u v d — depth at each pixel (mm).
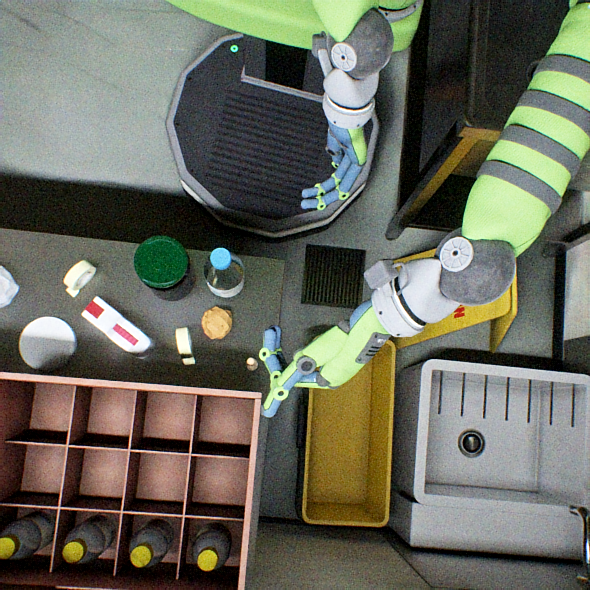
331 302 2076
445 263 589
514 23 1684
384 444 1818
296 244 2098
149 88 2133
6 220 2028
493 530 1701
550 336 2127
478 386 2050
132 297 1152
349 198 1947
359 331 645
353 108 784
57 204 2049
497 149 587
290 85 1862
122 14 2163
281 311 2061
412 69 2007
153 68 2144
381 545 1723
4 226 2025
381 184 2154
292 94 1890
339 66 731
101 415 1106
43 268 1146
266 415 679
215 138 1851
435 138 1480
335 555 1549
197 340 1151
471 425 2030
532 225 577
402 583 1345
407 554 1630
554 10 1700
